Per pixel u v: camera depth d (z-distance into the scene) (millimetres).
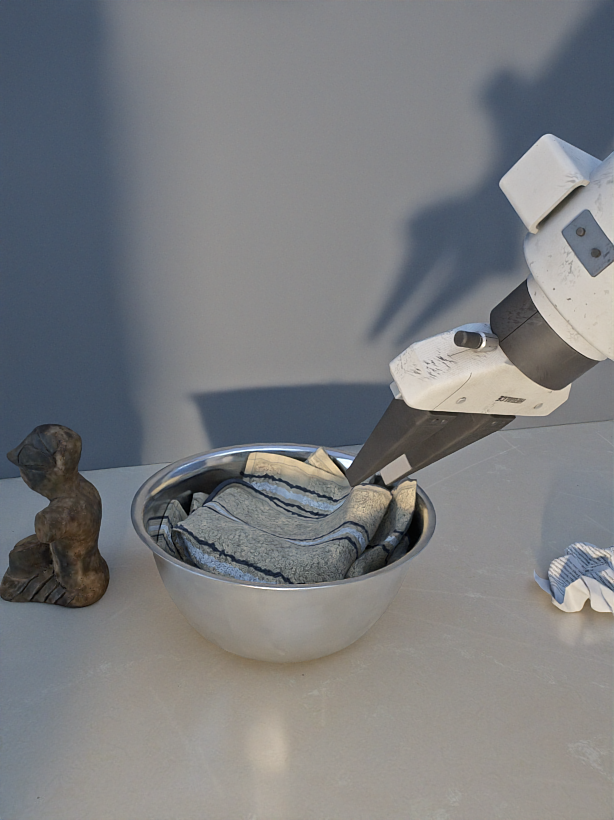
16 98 691
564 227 350
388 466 516
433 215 876
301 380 895
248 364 865
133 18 700
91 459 841
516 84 853
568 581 656
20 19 670
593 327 345
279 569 521
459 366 384
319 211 828
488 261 924
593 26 859
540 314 376
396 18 781
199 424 871
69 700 499
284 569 520
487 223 904
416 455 498
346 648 564
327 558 526
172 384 842
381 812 425
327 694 515
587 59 871
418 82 813
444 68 817
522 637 586
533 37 839
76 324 783
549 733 490
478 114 850
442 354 388
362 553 604
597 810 433
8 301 752
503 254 927
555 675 545
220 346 845
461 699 516
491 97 848
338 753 465
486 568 682
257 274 830
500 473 889
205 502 622
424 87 818
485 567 684
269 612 479
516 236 924
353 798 434
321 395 912
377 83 799
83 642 557
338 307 877
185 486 628
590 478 886
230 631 500
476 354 387
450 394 390
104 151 732
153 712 492
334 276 862
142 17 702
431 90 821
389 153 831
